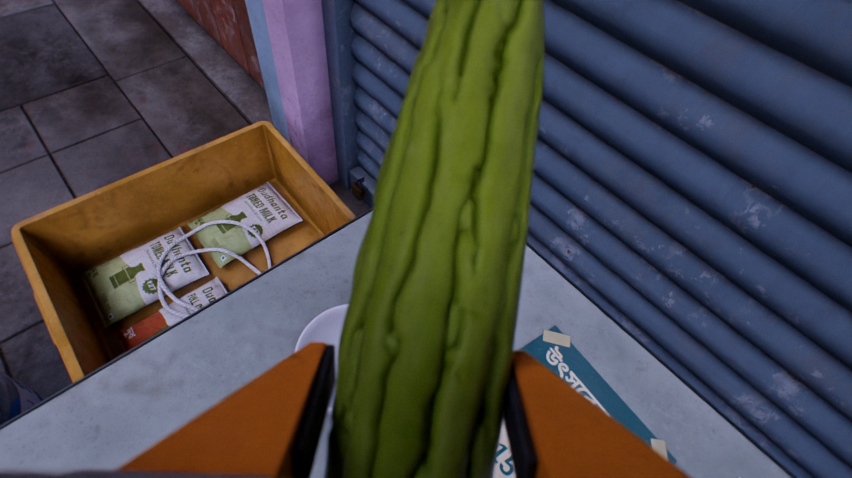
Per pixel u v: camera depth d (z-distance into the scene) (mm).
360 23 1091
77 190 1491
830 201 541
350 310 99
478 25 109
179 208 984
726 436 425
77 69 1828
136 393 414
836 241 571
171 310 851
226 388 421
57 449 385
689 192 668
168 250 928
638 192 734
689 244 710
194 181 964
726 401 822
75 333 741
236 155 989
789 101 523
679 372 873
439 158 100
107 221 896
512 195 100
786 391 714
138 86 1792
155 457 75
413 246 95
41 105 1700
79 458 382
